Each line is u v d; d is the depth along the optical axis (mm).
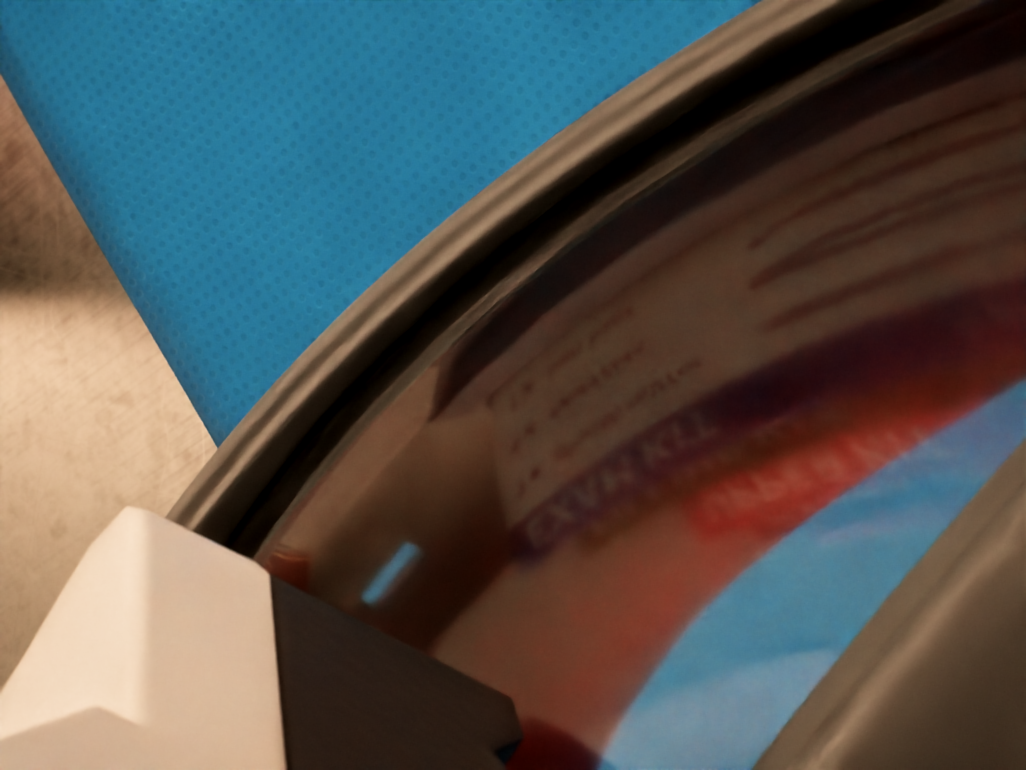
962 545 69
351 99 315
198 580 76
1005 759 67
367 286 318
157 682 68
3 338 353
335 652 77
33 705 78
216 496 124
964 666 67
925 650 67
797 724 70
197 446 338
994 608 67
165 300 336
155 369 339
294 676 74
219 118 326
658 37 291
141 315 338
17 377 353
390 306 120
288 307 325
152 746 65
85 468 349
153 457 342
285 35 318
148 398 341
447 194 310
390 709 76
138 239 337
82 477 349
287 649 76
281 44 319
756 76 111
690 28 289
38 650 82
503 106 303
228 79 324
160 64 330
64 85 339
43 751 61
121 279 339
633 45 293
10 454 356
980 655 67
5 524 359
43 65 340
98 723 64
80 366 346
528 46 300
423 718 77
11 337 352
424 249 119
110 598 75
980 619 67
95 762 62
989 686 67
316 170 319
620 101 115
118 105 335
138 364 341
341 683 76
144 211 335
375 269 317
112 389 344
